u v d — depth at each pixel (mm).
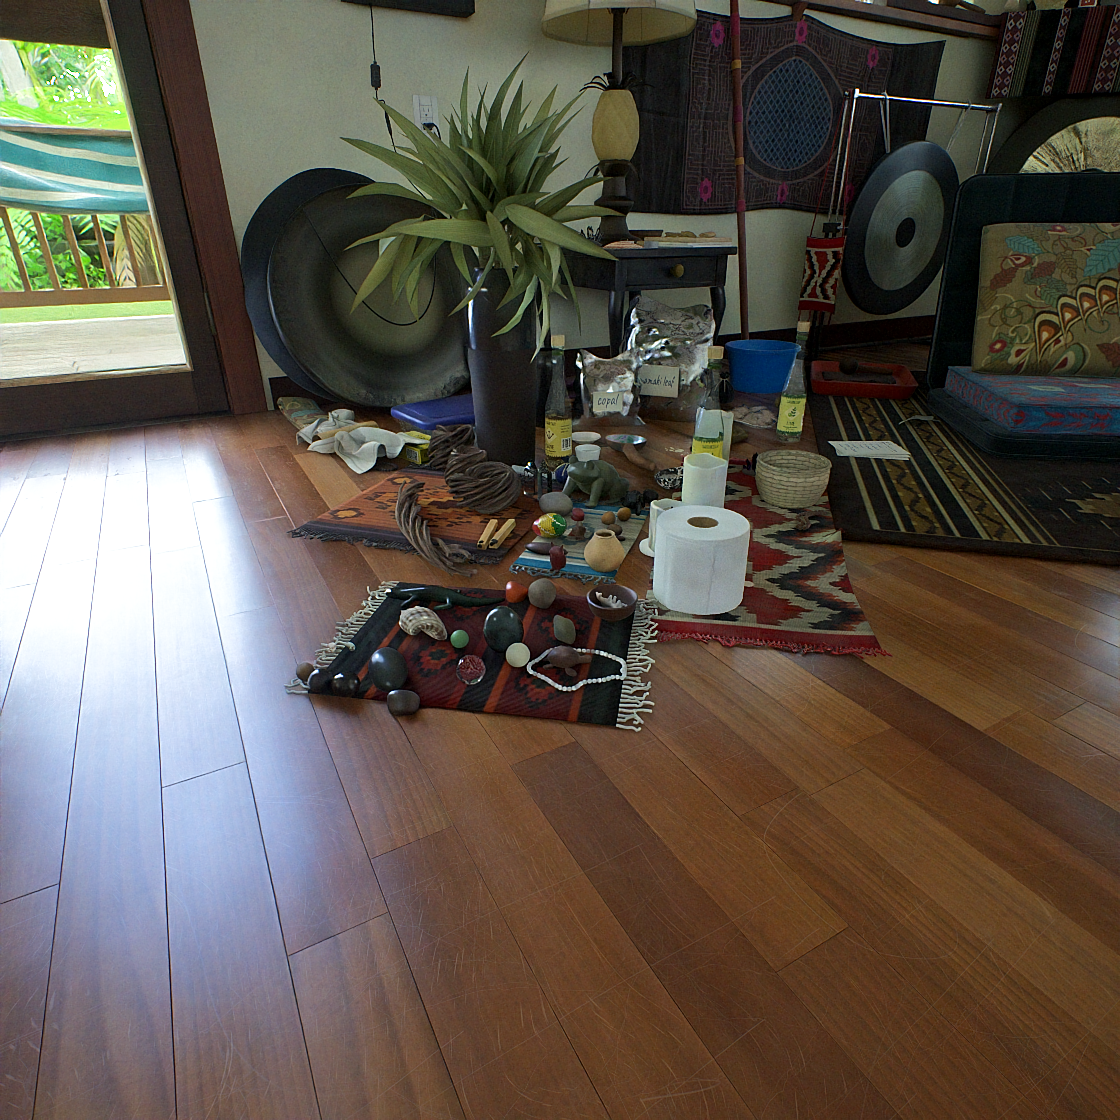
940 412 1837
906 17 2502
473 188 1244
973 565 1074
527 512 1273
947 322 1874
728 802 636
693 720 742
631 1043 449
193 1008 471
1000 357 1686
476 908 539
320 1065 439
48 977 491
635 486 1407
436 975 491
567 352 2389
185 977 491
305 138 1804
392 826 613
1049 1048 445
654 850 588
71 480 1461
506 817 622
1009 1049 445
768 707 761
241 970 495
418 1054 444
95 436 1769
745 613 938
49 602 984
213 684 805
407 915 534
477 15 1887
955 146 2919
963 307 1857
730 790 650
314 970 495
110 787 658
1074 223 1736
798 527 1191
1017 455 1510
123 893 553
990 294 1723
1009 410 1509
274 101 1744
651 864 575
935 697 775
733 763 682
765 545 1135
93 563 1098
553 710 752
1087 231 1703
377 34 1794
